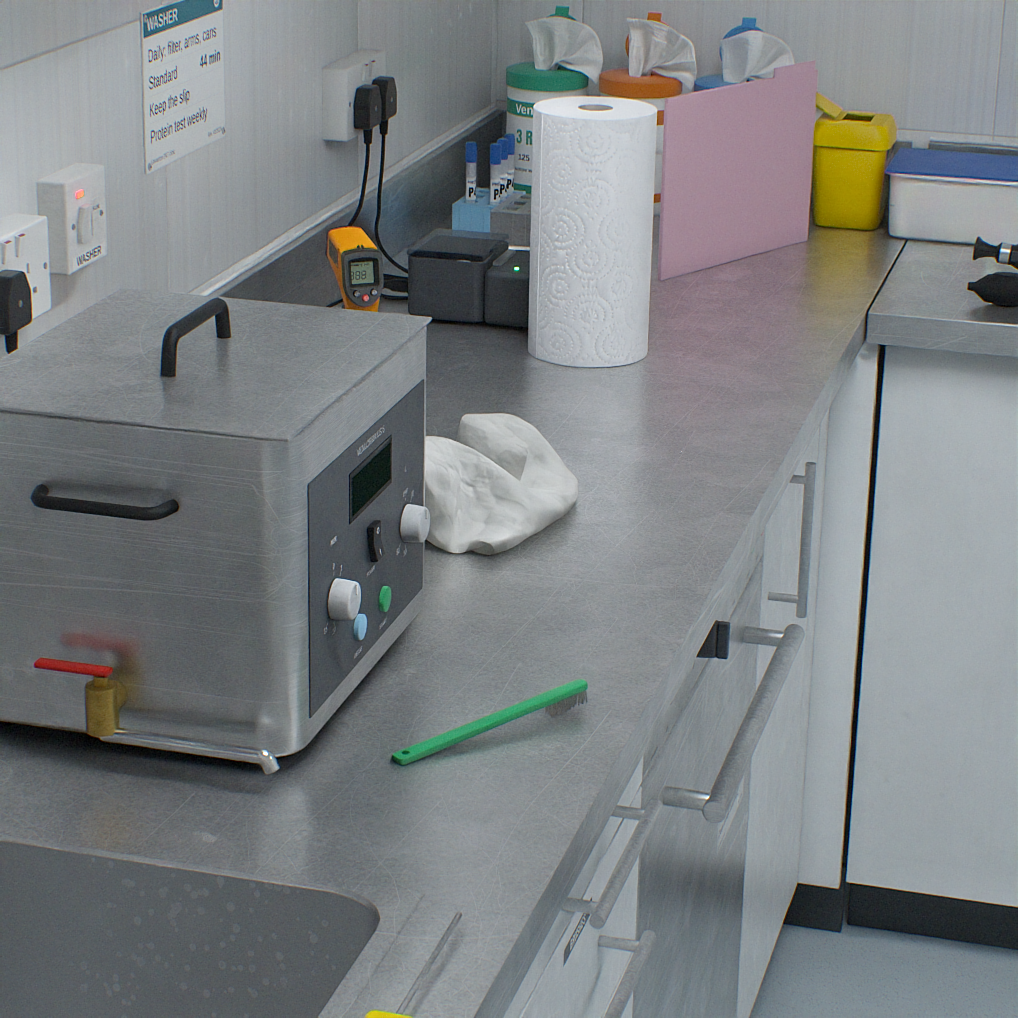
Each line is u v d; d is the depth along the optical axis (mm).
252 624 1746
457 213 3331
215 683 1770
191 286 2612
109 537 1755
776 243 3309
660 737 2210
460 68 3481
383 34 3136
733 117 3172
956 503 3111
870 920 3409
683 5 3556
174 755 1815
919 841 3274
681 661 2041
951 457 3094
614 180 2705
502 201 3349
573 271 2739
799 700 3130
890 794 3264
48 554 1773
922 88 3502
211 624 1755
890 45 3495
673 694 2021
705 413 2622
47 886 1689
